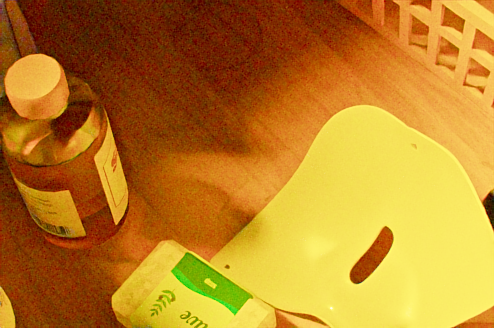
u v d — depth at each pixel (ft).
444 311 1.703
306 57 2.203
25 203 1.875
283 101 2.141
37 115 1.632
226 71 2.191
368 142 1.788
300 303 1.855
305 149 2.072
